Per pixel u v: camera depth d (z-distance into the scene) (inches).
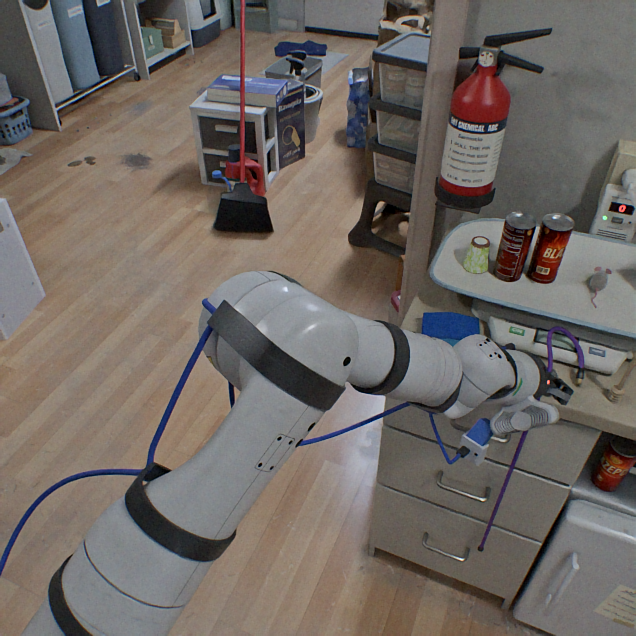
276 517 65.95
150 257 102.65
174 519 15.57
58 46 137.80
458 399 25.85
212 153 115.90
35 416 76.85
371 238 102.43
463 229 47.19
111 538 15.90
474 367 25.21
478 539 50.98
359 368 20.98
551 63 42.12
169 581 15.86
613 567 44.95
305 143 134.19
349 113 127.86
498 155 44.85
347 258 101.95
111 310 92.32
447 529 51.95
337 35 192.40
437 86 45.91
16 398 79.15
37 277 92.60
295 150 126.18
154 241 106.25
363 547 63.27
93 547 16.11
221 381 81.10
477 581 55.50
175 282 97.40
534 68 40.04
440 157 49.33
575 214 48.39
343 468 70.61
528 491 44.24
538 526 46.45
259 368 15.21
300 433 16.69
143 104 152.19
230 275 98.68
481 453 32.27
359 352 20.75
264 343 15.30
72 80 147.22
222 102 111.93
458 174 45.26
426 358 21.86
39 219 112.00
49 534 64.67
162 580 15.76
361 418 76.16
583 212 48.02
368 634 56.78
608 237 44.92
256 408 15.35
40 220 111.74
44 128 141.80
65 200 117.09
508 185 49.13
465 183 45.49
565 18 40.05
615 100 41.97
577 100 42.96
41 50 134.00
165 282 97.43
